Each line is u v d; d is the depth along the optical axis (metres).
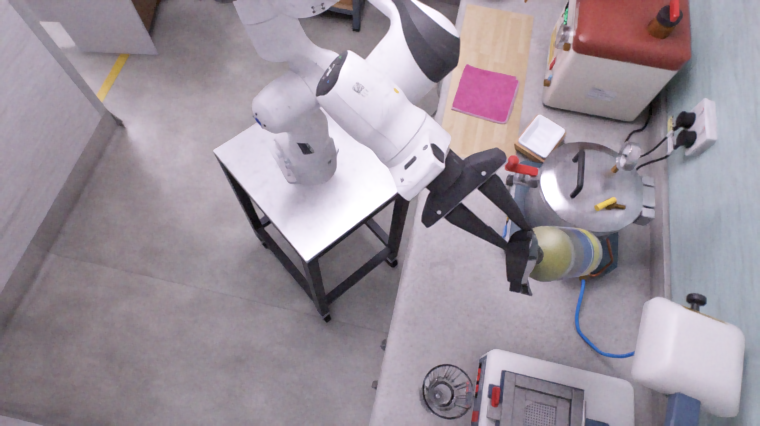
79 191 2.190
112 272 2.071
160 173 2.274
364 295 2.054
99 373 1.902
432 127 0.608
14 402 1.854
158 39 2.610
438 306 1.140
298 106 1.072
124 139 2.346
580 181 0.983
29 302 2.010
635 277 1.182
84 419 1.834
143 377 1.899
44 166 1.959
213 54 2.577
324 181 1.400
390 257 1.996
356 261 2.116
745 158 0.966
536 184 1.076
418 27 0.601
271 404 1.868
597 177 1.035
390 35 0.633
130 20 2.353
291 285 2.065
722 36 1.143
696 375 0.762
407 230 2.183
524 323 1.129
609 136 1.351
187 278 2.067
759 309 0.844
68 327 1.972
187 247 2.125
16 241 1.905
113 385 1.885
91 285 2.046
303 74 1.073
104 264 2.085
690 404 0.771
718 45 1.151
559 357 1.099
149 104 2.434
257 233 1.951
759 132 0.944
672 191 1.200
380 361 1.944
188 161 2.304
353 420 1.852
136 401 1.863
